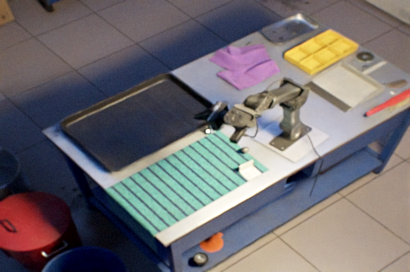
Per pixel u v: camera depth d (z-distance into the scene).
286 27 3.009
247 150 2.516
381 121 2.666
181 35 4.213
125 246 3.225
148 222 2.354
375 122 2.660
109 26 4.270
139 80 3.957
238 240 3.062
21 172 3.061
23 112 3.797
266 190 2.604
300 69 2.859
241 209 2.611
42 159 3.574
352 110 2.703
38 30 4.244
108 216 3.157
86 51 4.120
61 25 4.275
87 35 4.215
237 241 3.059
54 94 3.885
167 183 2.466
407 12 4.137
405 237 3.252
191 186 2.457
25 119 3.760
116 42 4.173
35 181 3.480
